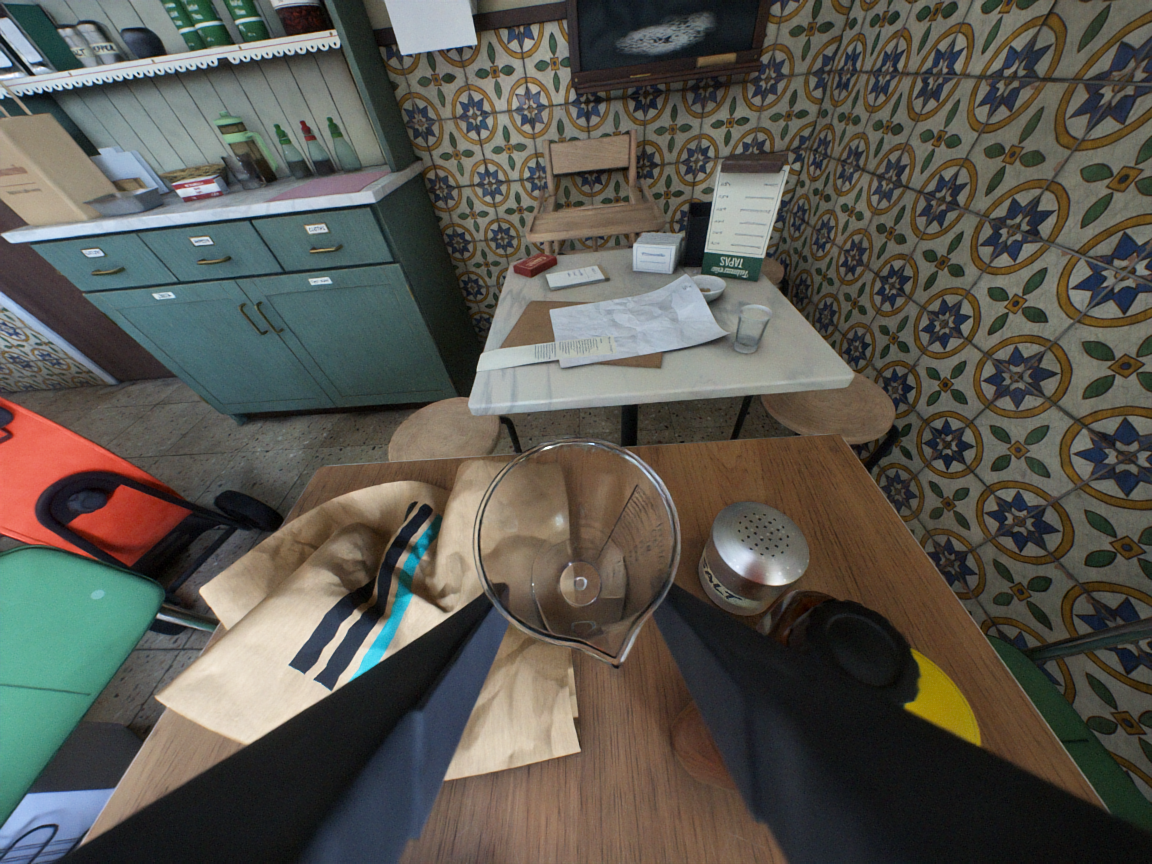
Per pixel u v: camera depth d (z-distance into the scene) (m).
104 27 0.999
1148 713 0.528
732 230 0.701
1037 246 0.631
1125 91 0.517
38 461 0.826
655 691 0.279
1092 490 0.576
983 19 0.696
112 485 0.912
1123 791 0.410
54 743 0.359
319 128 1.237
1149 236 0.503
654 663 0.292
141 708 0.950
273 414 1.762
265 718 0.224
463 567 0.345
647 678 0.285
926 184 0.834
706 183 1.361
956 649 0.279
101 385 2.161
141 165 1.257
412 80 1.163
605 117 1.224
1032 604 0.667
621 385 0.550
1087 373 0.575
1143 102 0.501
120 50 1.032
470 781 0.253
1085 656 0.596
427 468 0.463
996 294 0.700
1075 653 0.471
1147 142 0.500
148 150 1.289
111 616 0.408
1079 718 0.458
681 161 1.312
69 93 1.178
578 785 0.247
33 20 0.995
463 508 0.360
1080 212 0.573
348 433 1.641
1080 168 0.570
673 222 1.462
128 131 1.249
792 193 1.381
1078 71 0.566
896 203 0.919
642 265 0.818
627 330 0.648
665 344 0.608
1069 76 0.577
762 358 0.564
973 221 0.735
